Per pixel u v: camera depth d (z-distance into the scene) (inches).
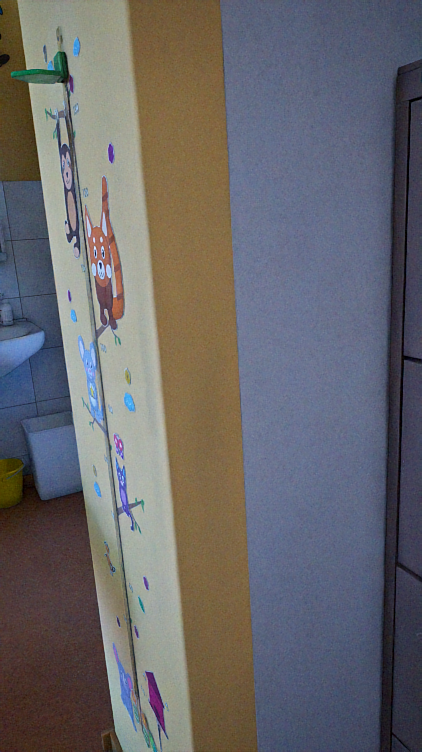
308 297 26.12
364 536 31.32
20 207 95.18
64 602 70.75
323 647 31.66
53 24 28.39
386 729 34.28
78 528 88.66
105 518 37.78
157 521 27.18
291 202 24.63
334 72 24.27
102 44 22.58
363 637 33.11
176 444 24.57
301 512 28.73
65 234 33.93
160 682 32.11
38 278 98.94
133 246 23.44
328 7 23.49
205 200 22.82
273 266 24.88
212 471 25.75
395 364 28.23
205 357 24.33
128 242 23.91
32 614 68.86
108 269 27.05
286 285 25.41
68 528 88.85
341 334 27.51
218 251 23.57
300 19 23.01
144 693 36.29
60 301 38.66
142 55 20.49
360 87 25.04
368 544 31.61
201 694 28.26
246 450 26.30
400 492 29.58
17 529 89.56
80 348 35.43
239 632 28.58
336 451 28.98
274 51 22.78
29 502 98.60
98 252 28.08
